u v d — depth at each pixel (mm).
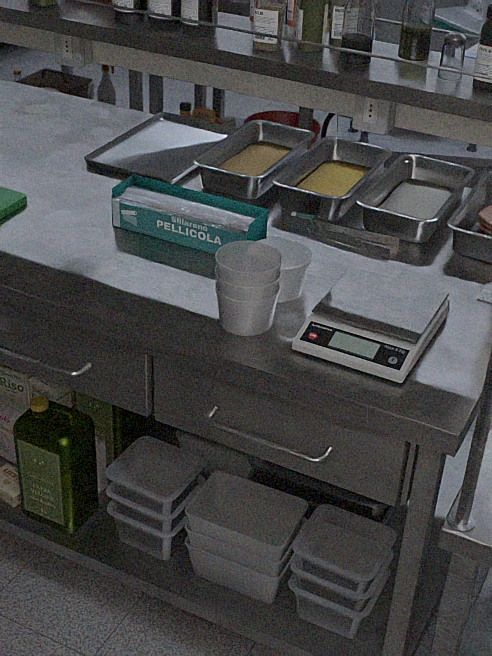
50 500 2182
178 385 1768
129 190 2033
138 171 2286
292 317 1786
